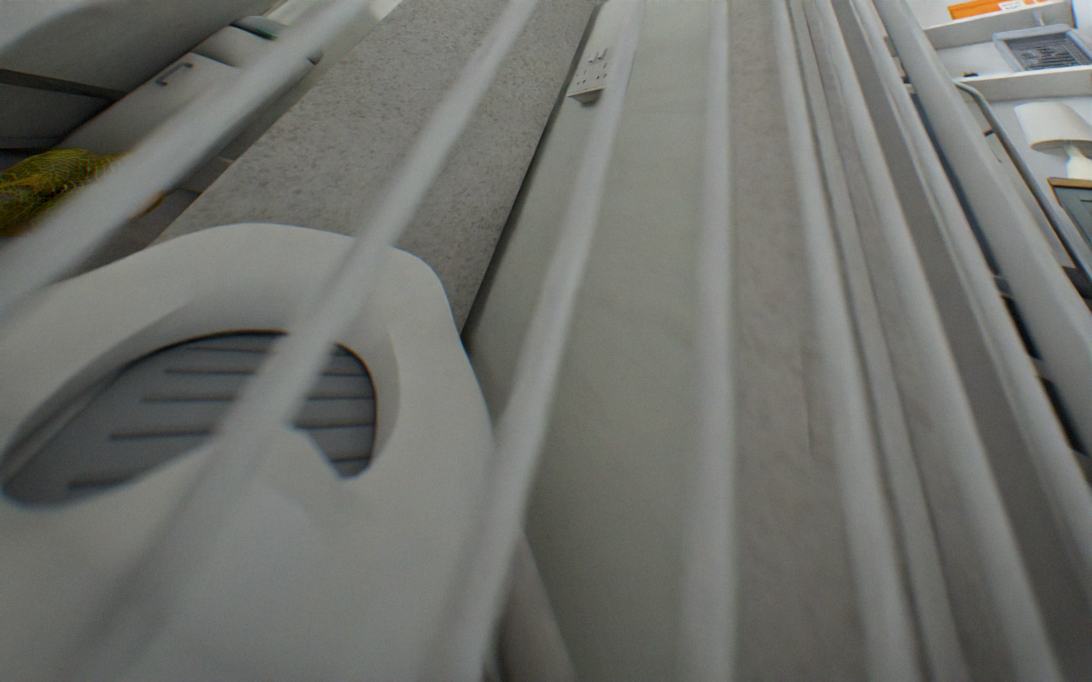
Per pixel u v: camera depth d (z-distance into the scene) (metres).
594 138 0.111
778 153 0.211
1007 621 0.084
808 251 0.125
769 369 0.152
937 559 0.118
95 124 0.695
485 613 0.054
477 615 0.054
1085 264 0.795
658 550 0.154
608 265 0.281
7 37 0.073
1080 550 0.103
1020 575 0.087
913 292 0.129
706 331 0.092
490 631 0.054
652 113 0.361
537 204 0.440
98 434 0.137
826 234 0.125
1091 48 1.272
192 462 0.092
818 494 0.122
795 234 0.178
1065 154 1.154
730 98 0.286
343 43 1.260
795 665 0.105
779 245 0.179
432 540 0.113
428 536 0.113
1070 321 0.146
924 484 0.129
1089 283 0.790
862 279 0.168
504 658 0.166
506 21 0.122
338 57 1.233
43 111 0.681
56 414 0.142
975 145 0.202
